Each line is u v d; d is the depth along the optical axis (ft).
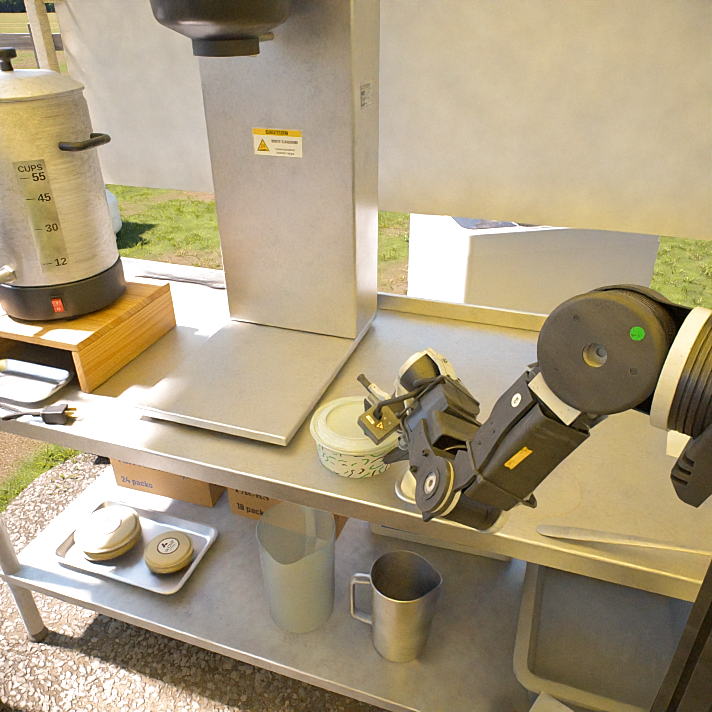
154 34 4.754
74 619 5.493
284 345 4.260
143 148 5.262
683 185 4.064
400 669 4.192
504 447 1.899
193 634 4.435
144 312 4.337
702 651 1.867
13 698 4.882
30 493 6.882
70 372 4.059
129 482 5.695
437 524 2.994
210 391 3.779
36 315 3.925
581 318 1.671
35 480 7.065
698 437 1.559
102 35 4.891
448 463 2.087
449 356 4.307
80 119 3.659
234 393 3.758
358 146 3.732
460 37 4.067
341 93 3.545
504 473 1.926
